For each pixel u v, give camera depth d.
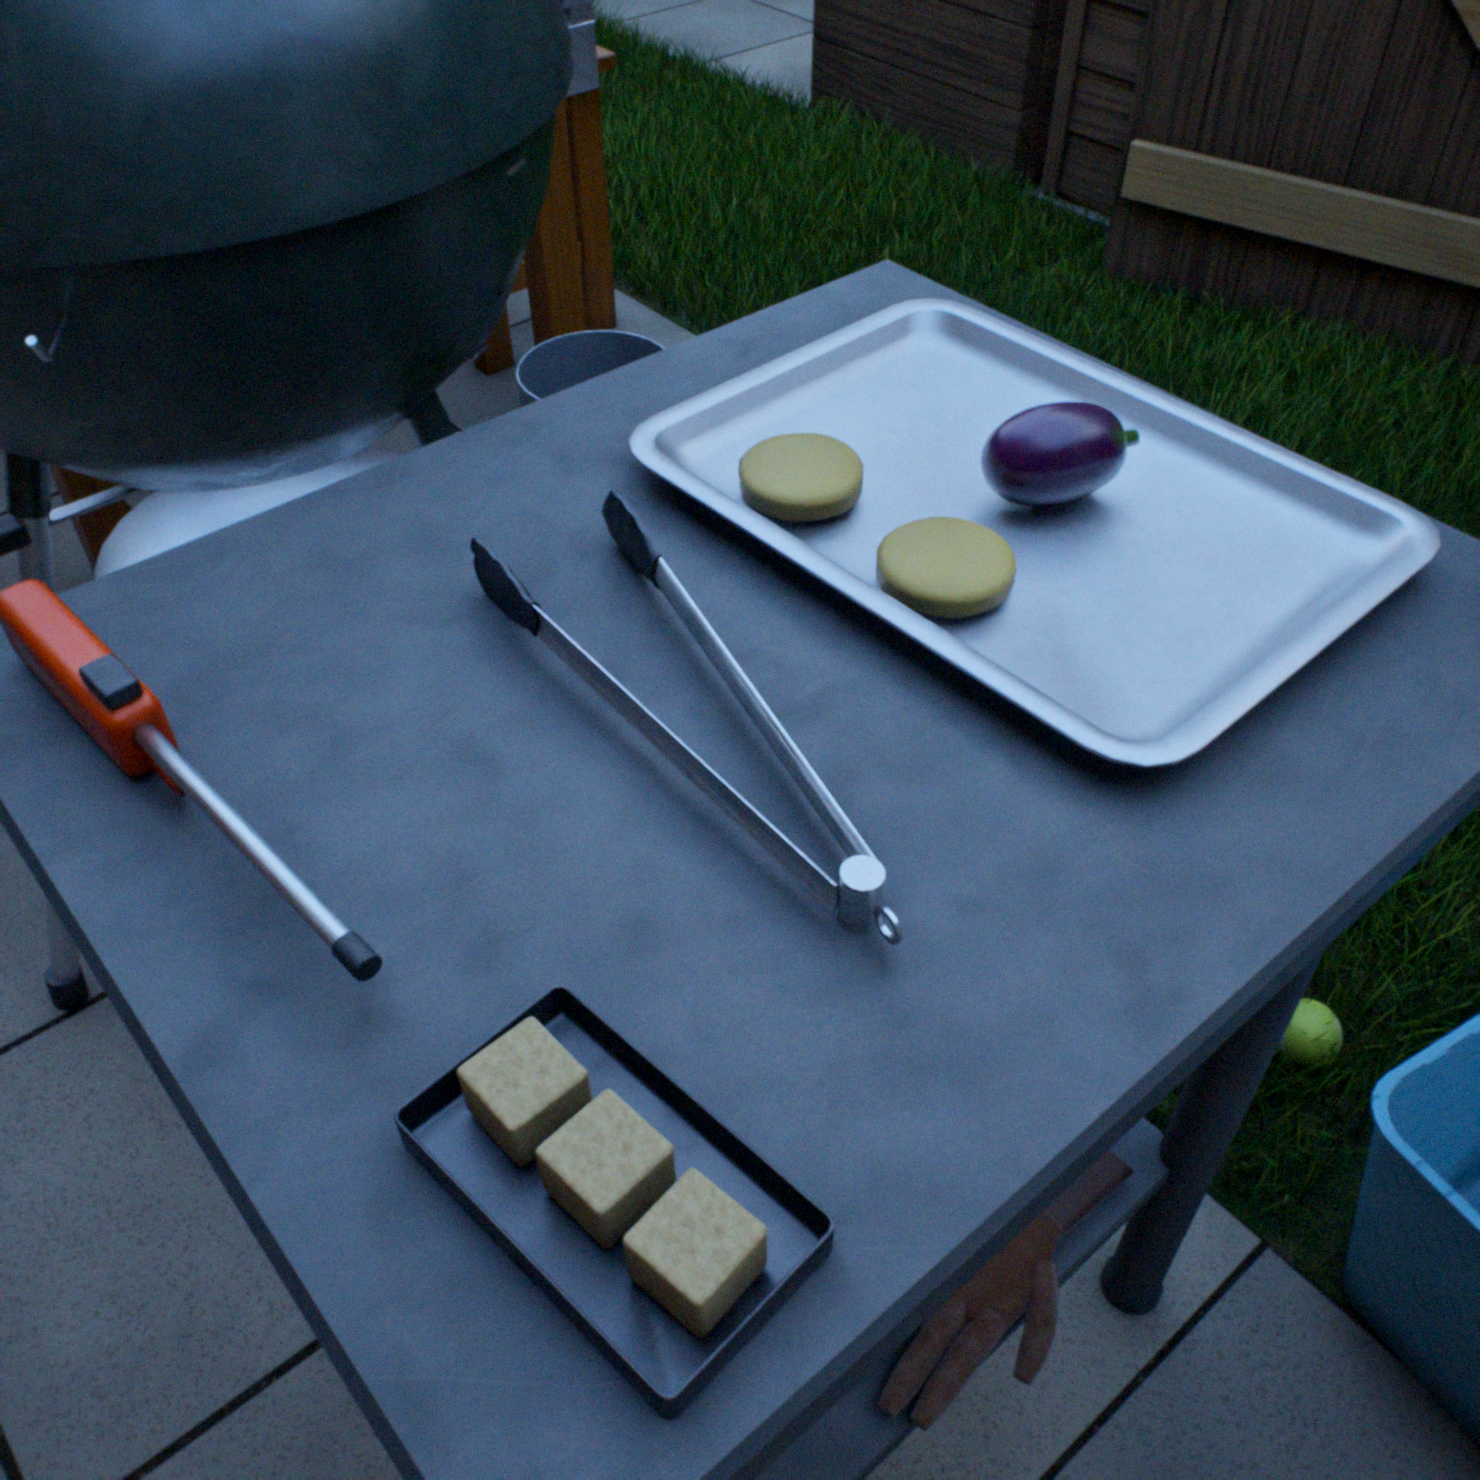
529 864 0.512
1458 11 1.862
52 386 0.813
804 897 0.501
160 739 0.521
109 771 0.549
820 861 0.513
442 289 0.880
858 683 0.586
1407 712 0.572
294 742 0.560
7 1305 1.113
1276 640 0.602
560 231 1.906
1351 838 0.521
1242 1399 1.058
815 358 0.757
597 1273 0.398
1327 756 0.553
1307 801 0.535
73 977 1.304
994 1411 1.051
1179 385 2.148
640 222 2.632
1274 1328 1.097
